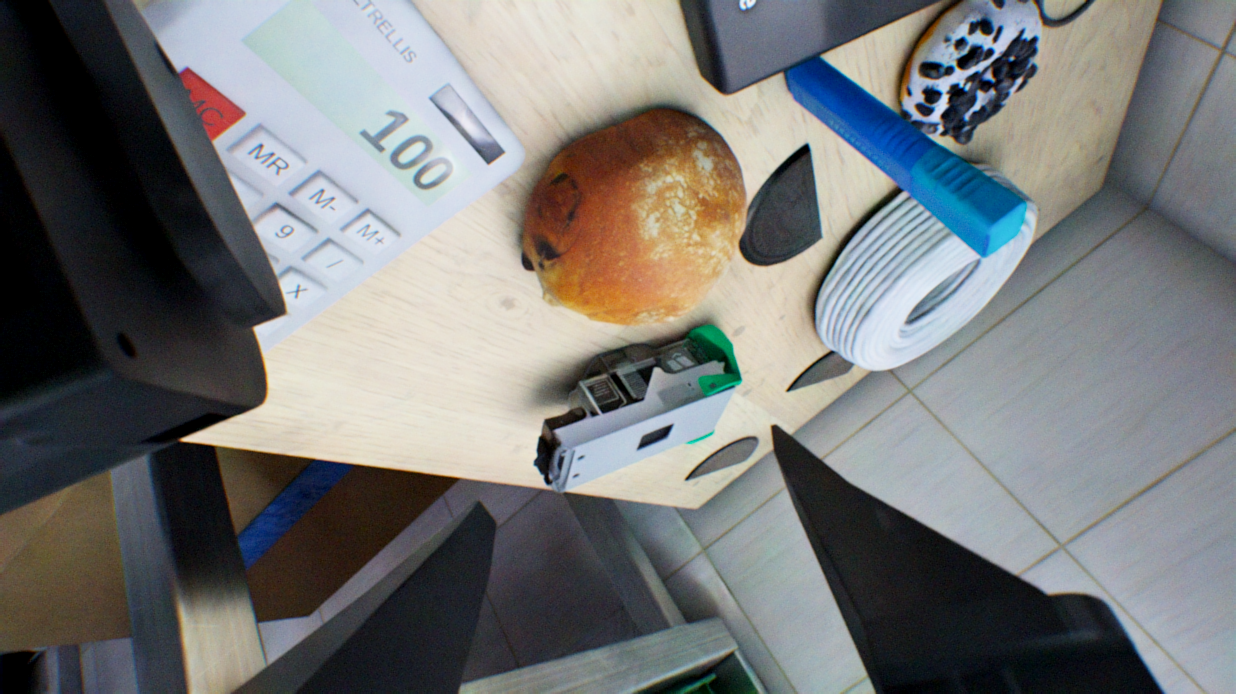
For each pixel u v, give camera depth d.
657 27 0.243
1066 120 0.489
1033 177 0.539
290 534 0.711
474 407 0.368
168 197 0.087
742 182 0.274
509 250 0.289
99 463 0.092
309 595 0.839
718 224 0.258
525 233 0.270
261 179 0.192
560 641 0.820
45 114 0.076
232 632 0.311
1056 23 0.375
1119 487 0.595
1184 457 0.579
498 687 0.383
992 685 0.077
